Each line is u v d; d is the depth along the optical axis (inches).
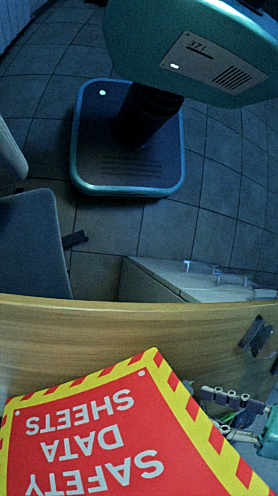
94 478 3.60
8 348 7.58
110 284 39.16
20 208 15.37
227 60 6.24
